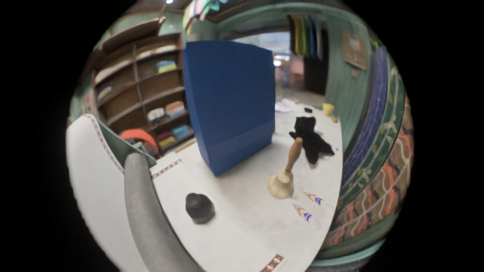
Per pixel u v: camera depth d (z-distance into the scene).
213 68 0.180
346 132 0.907
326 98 0.956
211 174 0.326
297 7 0.421
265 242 0.166
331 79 0.790
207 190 0.281
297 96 4.780
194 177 0.315
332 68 0.708
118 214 0.083
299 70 5.534
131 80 0.880
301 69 5.399
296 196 0.251
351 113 0.776
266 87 0.291
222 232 0.189
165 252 0.076
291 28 0.648
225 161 0.314
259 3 0.643
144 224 0.098
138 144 0.290
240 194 0.271
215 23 1.282
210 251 0.149
